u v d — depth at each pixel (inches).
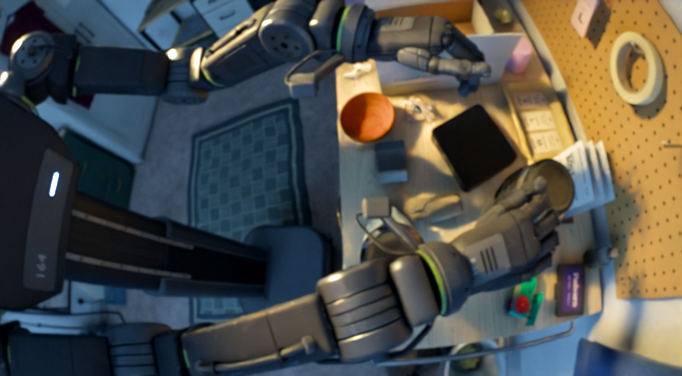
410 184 22.61
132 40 72.30
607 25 10.93
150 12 55.95
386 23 9.60
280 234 51.38
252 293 44.50
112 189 71.52
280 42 10.54
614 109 12.89
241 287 41.41
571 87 18.05
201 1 54.29
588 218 17.89
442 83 23.48
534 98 21.60
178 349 9.36
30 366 5.47
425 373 36.48
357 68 26.19
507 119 21.98
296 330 8.13
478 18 23.05
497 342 45.34
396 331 7.58
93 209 18.24
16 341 5.48
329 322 8.11
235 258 40.51
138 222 23.64
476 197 21.02
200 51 14.81
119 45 66.96
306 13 9.80
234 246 40.54
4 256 6.33
